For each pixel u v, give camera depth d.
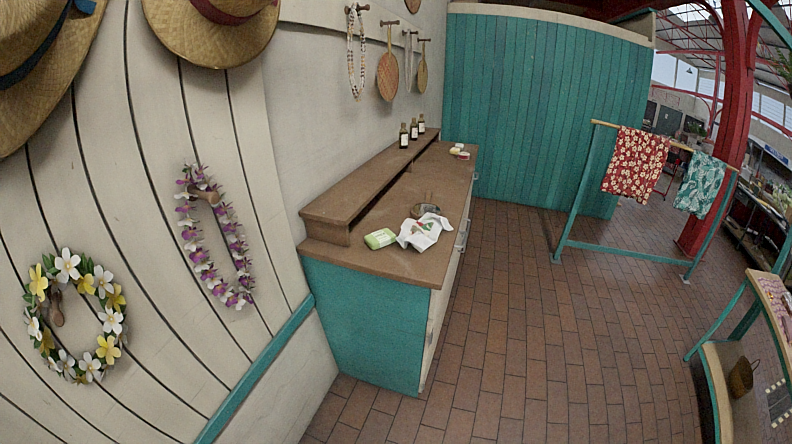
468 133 2.705
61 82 0.093
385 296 0.753
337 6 0.663
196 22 0.276
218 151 0.438
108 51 0.166
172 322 0.365
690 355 0.933
